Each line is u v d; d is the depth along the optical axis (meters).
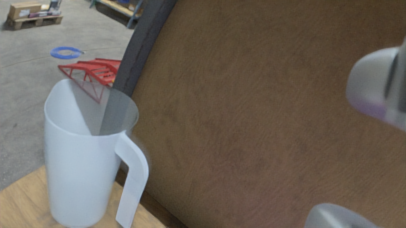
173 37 0.254
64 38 1.725
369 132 0.270
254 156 0.322
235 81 0.275
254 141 0.311
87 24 2.205
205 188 0.368
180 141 0.336
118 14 3.034
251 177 0.339
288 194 0.339
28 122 1.053
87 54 1.842
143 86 0.301
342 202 0.325
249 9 0.221
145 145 0.354
